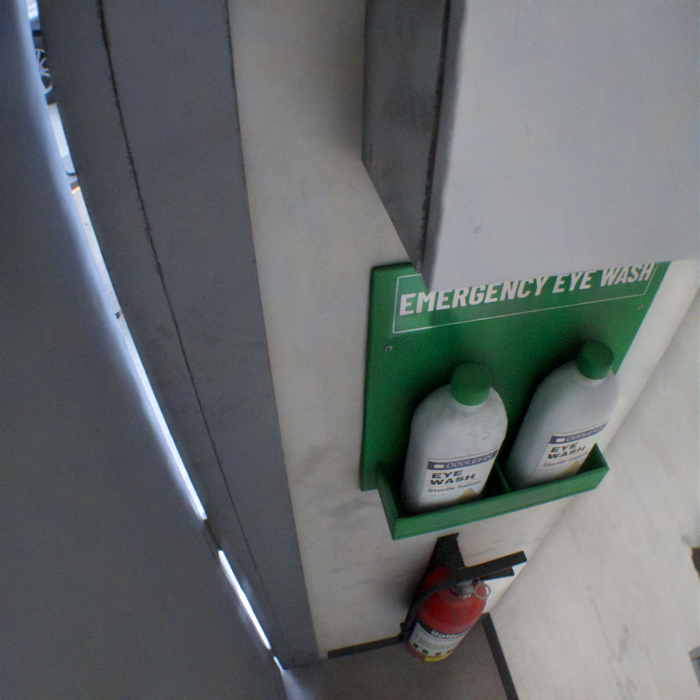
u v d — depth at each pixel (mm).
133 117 326
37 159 288
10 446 214
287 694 1487
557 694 1133
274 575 923
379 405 623
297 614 1120
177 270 424
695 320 630
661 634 740
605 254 315
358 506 816
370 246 466
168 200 378
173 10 282
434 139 259
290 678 1521
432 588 930
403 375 593
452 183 256
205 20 292
